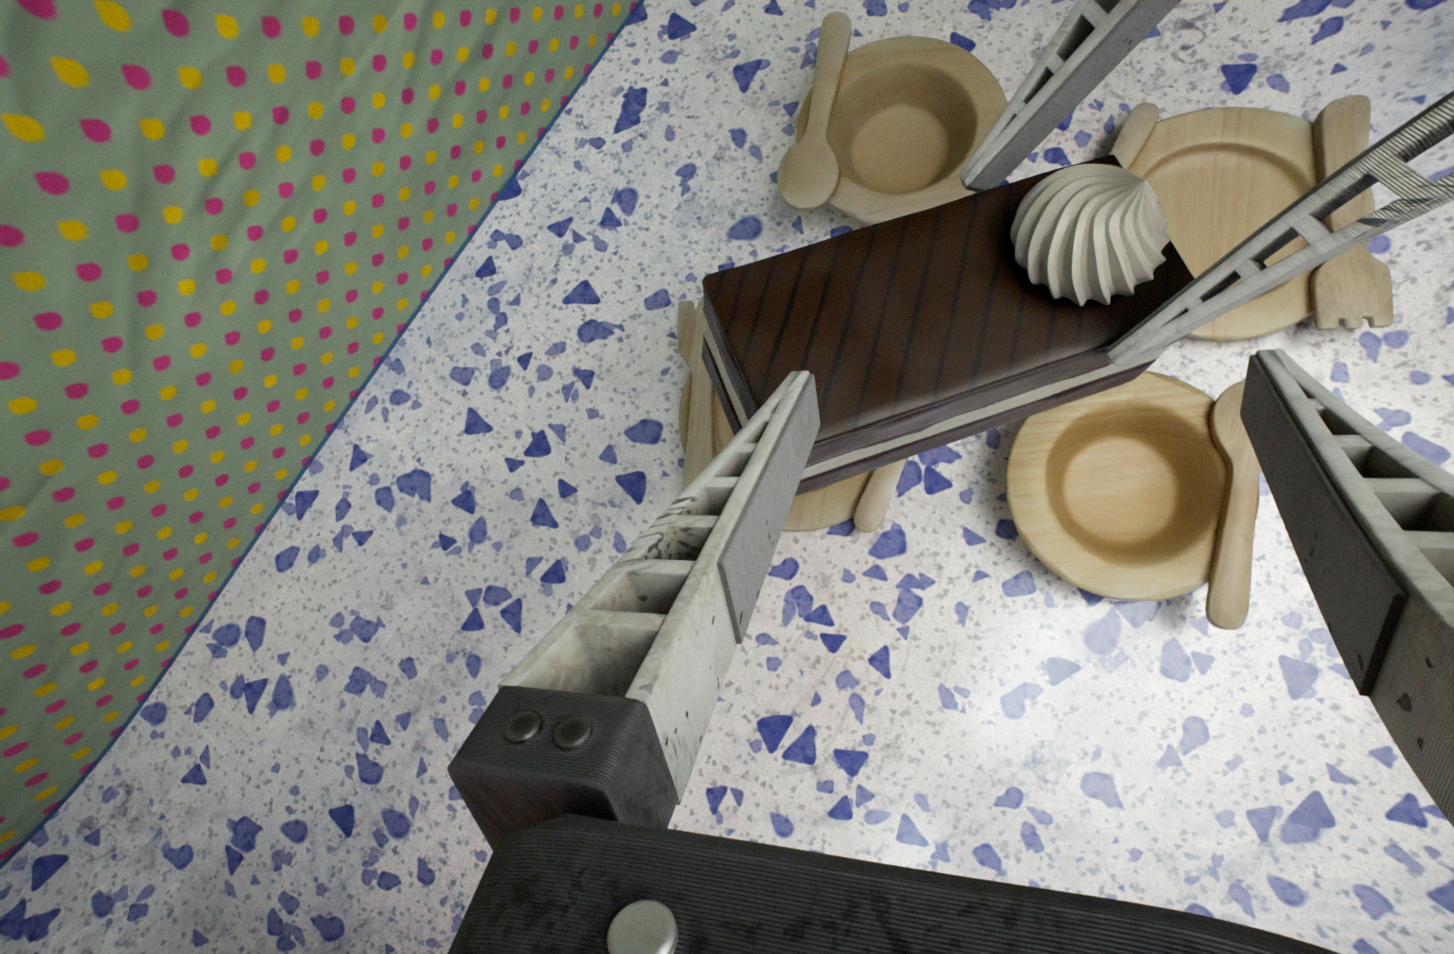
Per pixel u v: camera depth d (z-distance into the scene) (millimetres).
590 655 111
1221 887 377
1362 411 400
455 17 408
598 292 491
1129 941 56
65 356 343
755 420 152
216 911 469
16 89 291
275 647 491
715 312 198
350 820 463
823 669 428
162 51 312
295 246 407
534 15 451
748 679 434
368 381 510
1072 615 410
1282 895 373
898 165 461
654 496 462
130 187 327
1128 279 189
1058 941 57
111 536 412
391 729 468
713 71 502
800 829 417
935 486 433
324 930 455
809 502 432
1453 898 365
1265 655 390
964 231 206
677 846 70
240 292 395
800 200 438
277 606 496
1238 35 444
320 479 505
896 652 423
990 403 208
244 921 465
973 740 408
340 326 464
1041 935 58
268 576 500
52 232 316
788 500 149
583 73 513
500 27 436
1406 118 422
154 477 414
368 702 474
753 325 195
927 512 432
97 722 479
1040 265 194
